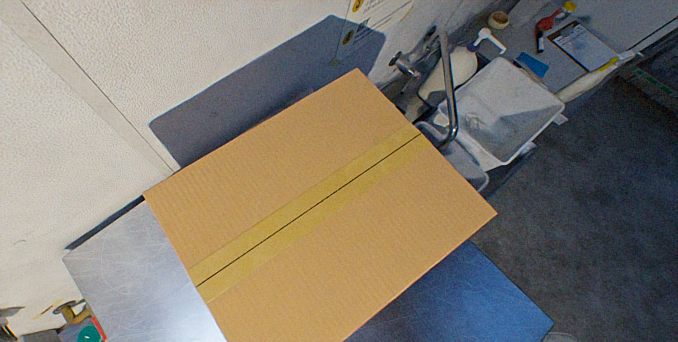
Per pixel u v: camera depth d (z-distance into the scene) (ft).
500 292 1.692
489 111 4.591
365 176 1.138
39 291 1.983
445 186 1.131
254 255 1.028
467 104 4.629
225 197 1.100
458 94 4.081
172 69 1.288
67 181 1.382
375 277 1.011
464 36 4.458
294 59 1.886
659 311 5.956
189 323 1.608
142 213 1.813
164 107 1.435
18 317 2.064
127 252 1.731
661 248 6.398
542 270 6.192
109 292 1.654
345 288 0.997
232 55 1.473
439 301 1.669
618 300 6.015
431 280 1.708
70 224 1.648
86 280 1.674
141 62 1.158
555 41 4.438
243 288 0.991
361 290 0.996
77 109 1.129
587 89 3.770
